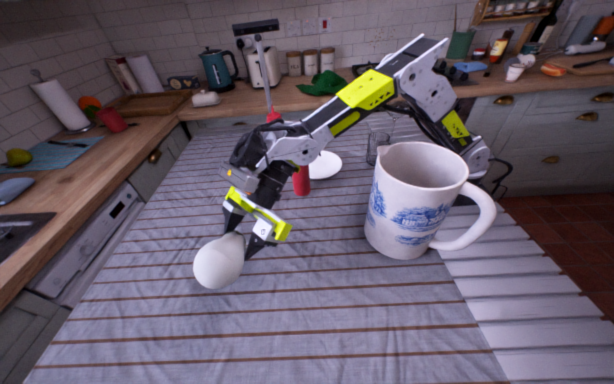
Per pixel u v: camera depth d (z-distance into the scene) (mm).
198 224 631
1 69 963
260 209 408
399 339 387
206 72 1354
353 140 889
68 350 422
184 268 530
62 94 1057
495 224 543
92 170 852
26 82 1046
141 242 601
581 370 338
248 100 1262
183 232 614
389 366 361
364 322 411
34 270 568
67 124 1115
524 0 1314
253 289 477
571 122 1245
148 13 1388
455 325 394
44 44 1126
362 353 377
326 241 549
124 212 886
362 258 507
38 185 809
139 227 644
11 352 545
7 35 989
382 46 1486
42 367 406
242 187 345
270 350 393
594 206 1589
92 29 1384
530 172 1491
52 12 1170
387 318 412
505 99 1139
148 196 1020
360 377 355
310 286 470
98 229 775
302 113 1229
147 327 440
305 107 1166
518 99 1156
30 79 1062
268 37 1463
